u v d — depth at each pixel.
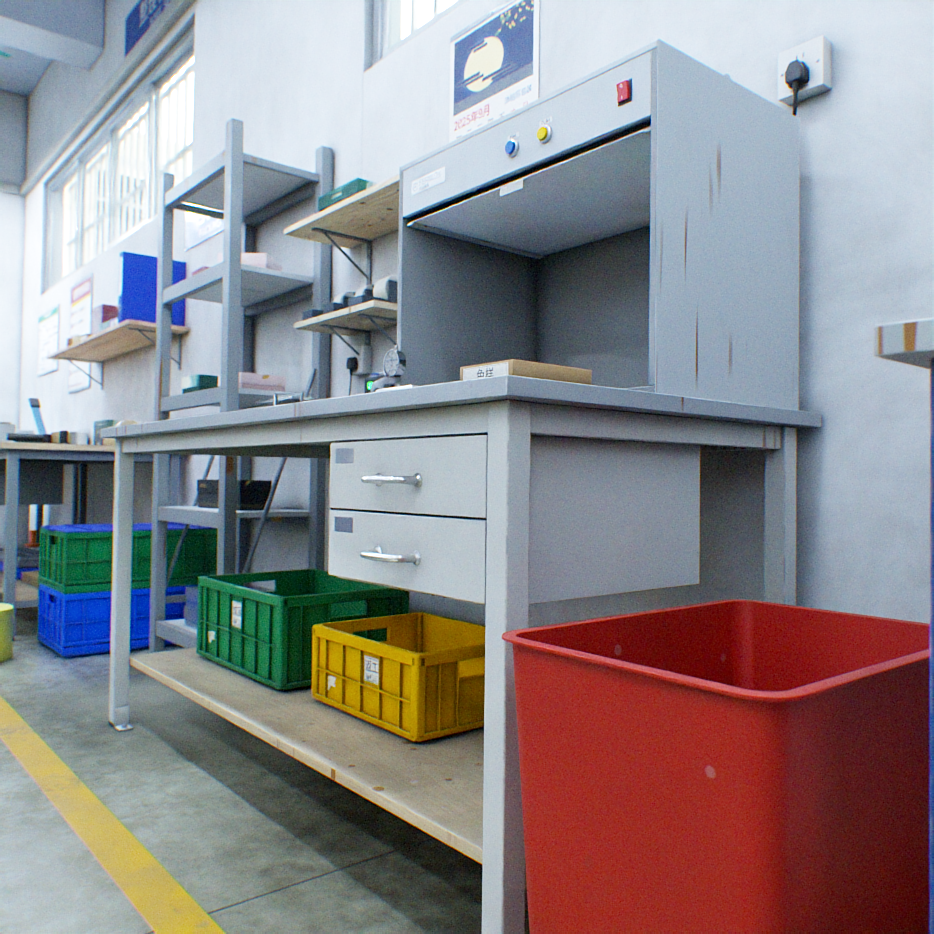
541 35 2.050
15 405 6.568
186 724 2.235
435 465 1.138
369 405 1.208
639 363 1.703
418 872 1.412
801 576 1.491
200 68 3.794
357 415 1.304
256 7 3.342
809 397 1.488
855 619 1.098
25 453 3.355
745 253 1.342
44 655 3.062
